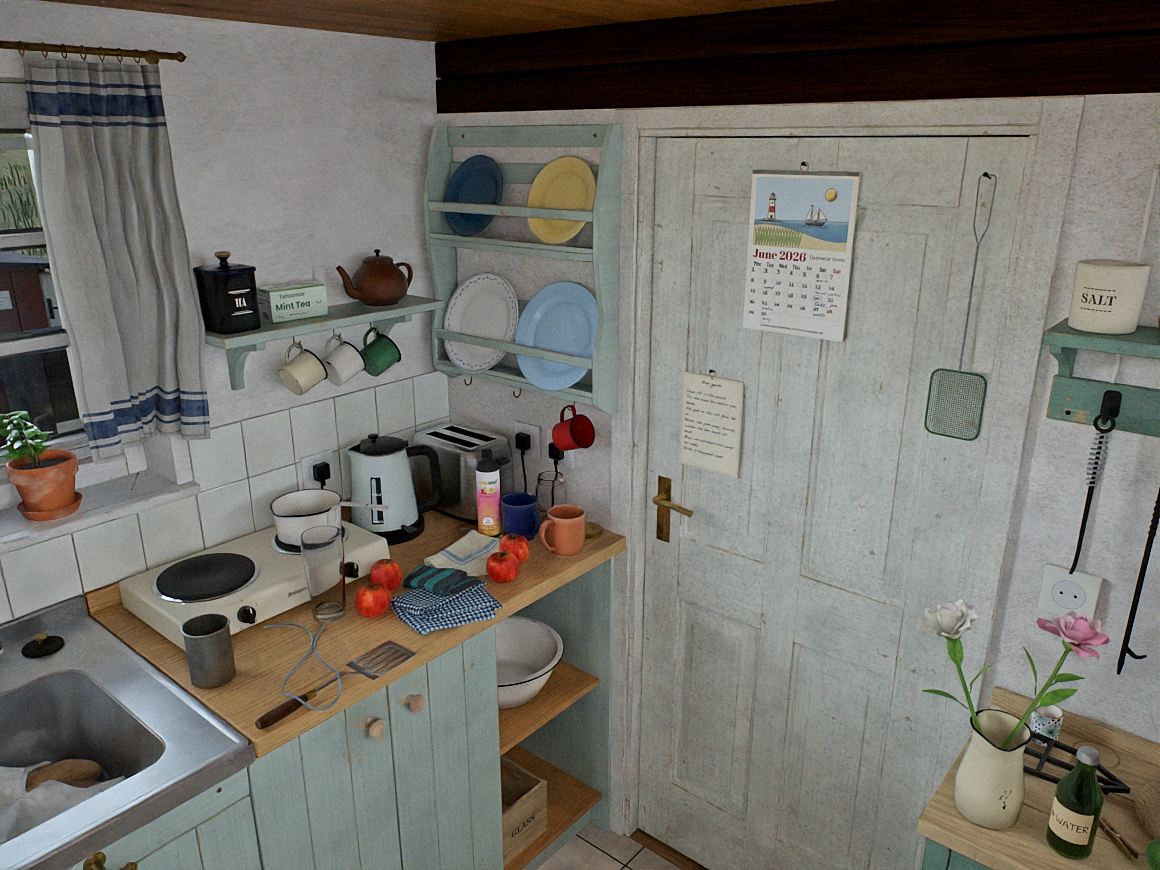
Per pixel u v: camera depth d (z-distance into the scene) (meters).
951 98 1.385
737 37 1.591
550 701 2.117
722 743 2.077
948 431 1.542
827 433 1.706
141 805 1.224
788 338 1.697
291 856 1.502
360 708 1.554
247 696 1.459
